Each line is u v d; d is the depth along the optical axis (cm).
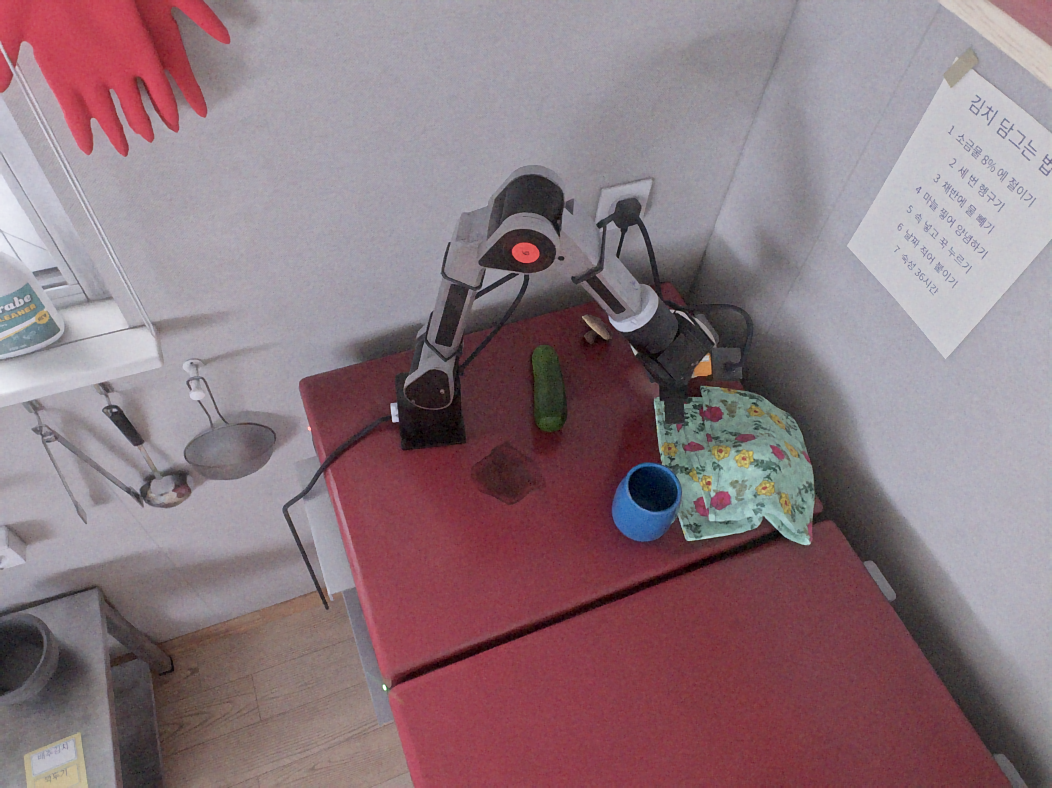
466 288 78.8
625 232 114.4
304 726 171.0
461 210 101.8
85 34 62.1
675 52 94.2
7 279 84.0
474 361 111.7
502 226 69.9
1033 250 74.7
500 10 80.7
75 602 138.3
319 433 102.9
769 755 83.0
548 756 81.5
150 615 160.6
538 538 96.1
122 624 149.6
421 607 90.0
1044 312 75.6
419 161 92.6
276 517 148.0
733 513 96.5
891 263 92.6
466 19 80.0
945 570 98.3
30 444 105.6
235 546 150.9
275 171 85.9
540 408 101.6
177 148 79.1
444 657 87.5
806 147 101.0
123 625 150.0
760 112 107.8
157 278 91.4
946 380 89.7
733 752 83.0
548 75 89.7
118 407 103.1
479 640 88.5
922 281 88.9
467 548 94.7
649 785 80.5
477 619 89.6
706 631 90.6
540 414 101.1
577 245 71.8
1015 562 87.4
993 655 94.4
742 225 119.3
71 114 66.8
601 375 111.8
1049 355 76.3
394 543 94.4
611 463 103.2
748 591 93.9
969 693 100.2
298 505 147.5
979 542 91.6
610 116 98.6
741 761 82.5
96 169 77.4
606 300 78.4
